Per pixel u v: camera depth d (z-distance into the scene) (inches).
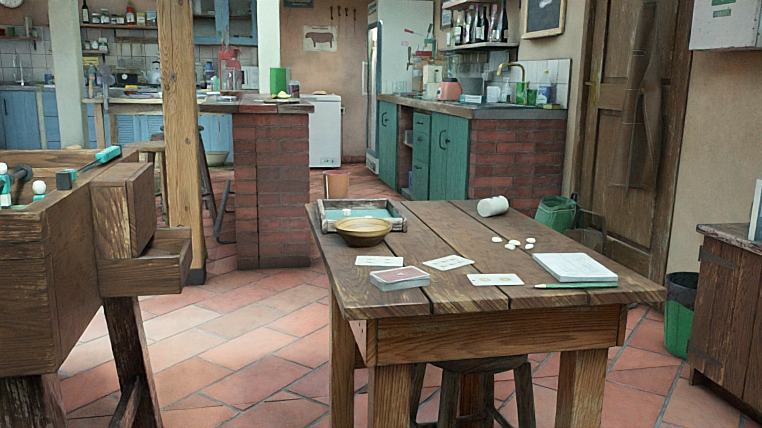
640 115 118.34
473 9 211.85
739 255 77.53
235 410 79.80
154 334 102.22
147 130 264.20
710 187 103.33
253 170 132.19
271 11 215.26
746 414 80.53
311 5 288.49
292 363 92.78
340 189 63.53
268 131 131.07
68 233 37.25
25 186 57.75
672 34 113.87
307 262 139.15
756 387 75.45
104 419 76.98
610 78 134.95
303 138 132.93
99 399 81.87
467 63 219.35
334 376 67.00
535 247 51.24
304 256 138.71
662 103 116.73
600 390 45.17
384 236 50.33
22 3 264.50
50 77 265.14
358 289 40.31
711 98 102.52
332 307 65.25
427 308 38.32
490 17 196.90
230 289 124.20
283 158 133.02
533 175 151.43
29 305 33.32
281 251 137.49
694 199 107.20
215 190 228.99
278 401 81.96
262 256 136.84
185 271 47.85
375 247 50.28
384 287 40.03
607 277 42.87
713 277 82.11
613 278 42.93
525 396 57.66
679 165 110.76
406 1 253.26
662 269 115.52
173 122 118.55
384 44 255.21
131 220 43.13
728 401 83.59
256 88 276.44
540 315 41.93
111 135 219.54
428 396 83.93
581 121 143.93
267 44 217.37
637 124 118.37
